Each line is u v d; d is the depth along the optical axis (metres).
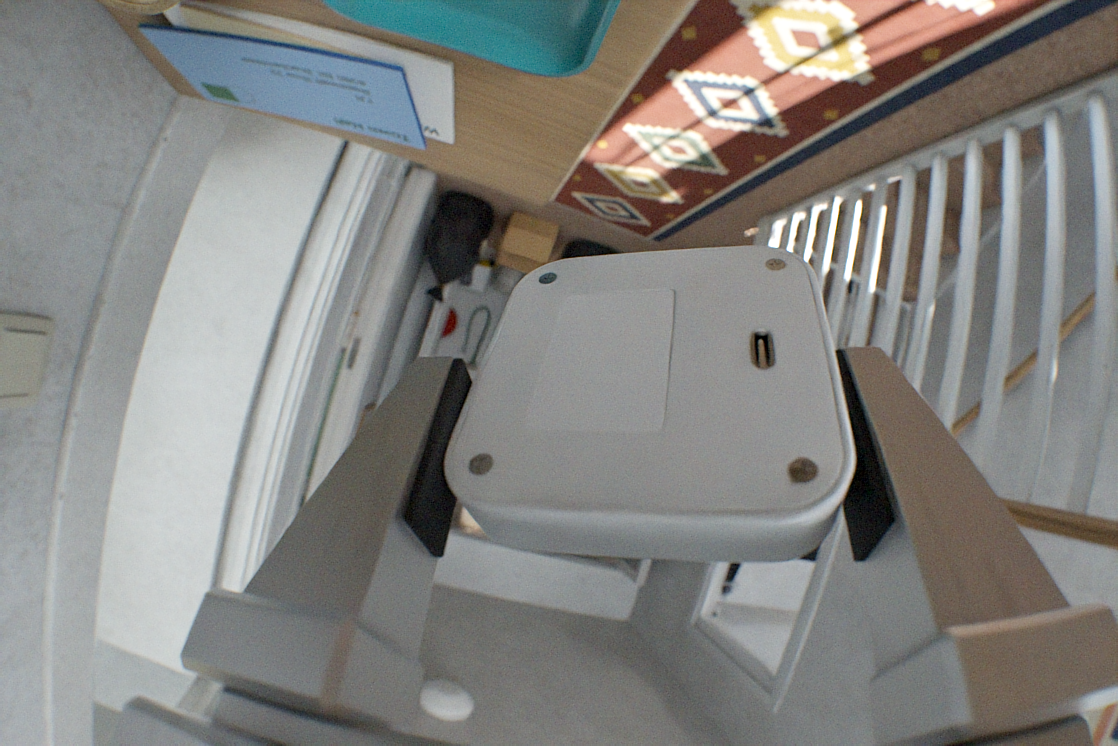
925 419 0.067
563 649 3.143
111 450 0.461
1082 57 0.683
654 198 2.138
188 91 0.382
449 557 3.650
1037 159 1.618
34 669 0.349
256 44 0.272
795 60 1.090
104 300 0.393
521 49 0.236
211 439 1.191
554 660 2.950
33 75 0.227
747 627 4.511
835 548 2.267
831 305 1.473
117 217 0.390
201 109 0.444
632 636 3.671
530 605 3.761
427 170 2.522
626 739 2.250
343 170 1.320
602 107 0.291
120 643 1.097
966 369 1.850
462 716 2.080
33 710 0.340
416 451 0.076
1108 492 1.157
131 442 1.129
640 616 3.827
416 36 0.229
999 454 1.601
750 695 2.419
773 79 1.187
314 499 0.071
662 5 0.196
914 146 1.219
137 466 1.132
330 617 0.054
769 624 4.747
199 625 0.054
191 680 1.331
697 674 2.908
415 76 0.297
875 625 0.062
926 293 1.121
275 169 1.229
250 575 1.252
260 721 0.050
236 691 0.053
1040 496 1.392
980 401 1.674
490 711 2.206
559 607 3.860
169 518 1.155
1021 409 1.557
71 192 0.315
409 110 0.330
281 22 0.257
